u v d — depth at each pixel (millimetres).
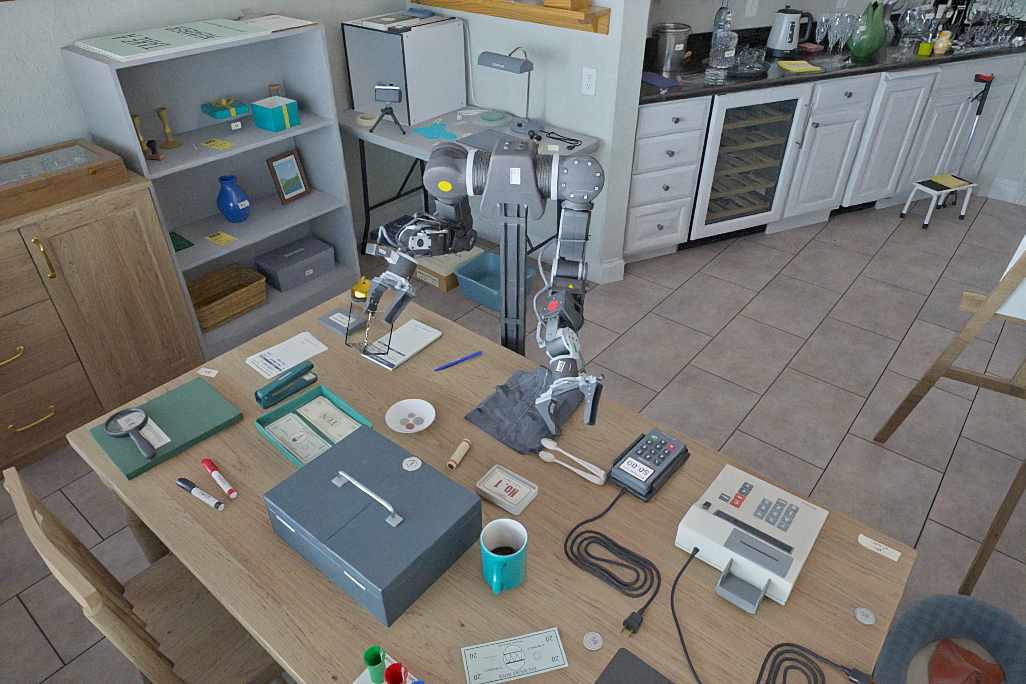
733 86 3100
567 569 1172
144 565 2049
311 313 1828
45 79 2346
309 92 2914
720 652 1050
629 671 1022
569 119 3092
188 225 2901
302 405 1515
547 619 1095
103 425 1440
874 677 1703
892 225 3975
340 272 3327
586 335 3046
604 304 3259
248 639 1376
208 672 1320
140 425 1421
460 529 1152
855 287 3397
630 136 3014
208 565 1176
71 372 2344
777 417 2603
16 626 1885
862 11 3913
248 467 1366
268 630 1078
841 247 3750
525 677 1017
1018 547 2114
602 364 2872
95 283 2296
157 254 2425
